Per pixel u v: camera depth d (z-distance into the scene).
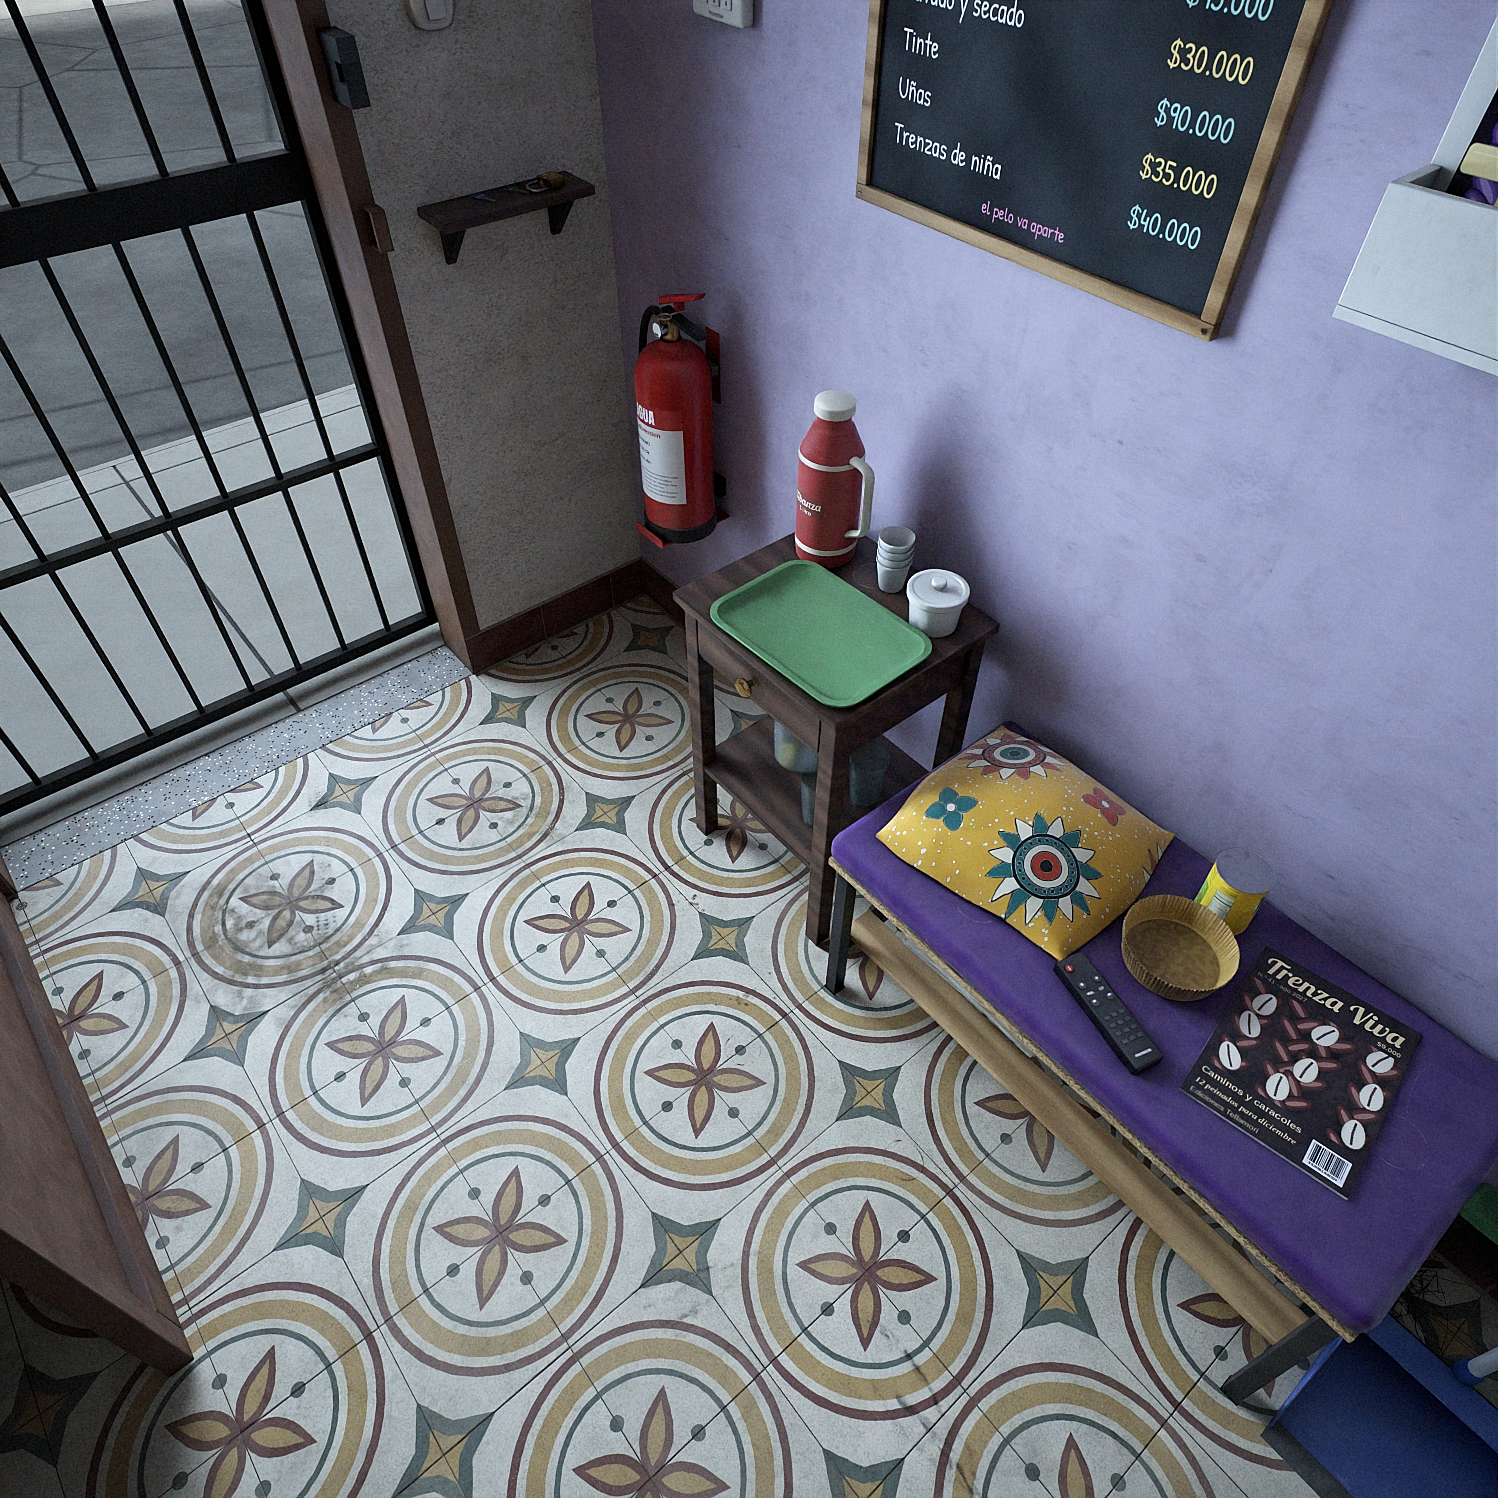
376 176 1.719
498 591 2.385
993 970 1.417
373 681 2.460
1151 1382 1.478
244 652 2.528
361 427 3.255
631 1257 1.585
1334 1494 1.390
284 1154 1.691
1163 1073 1.316
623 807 2.198
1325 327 1.105
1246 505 1.269
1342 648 1.259
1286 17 0.998
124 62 1.591
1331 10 0.975
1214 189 1.120
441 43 1.671
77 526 2.880
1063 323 1.349
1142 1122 1.283
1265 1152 1.249
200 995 1.888
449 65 1.696
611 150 1.931
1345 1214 1.201
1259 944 1.448
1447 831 1.265
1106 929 1.463
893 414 1.672
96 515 1.927
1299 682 1.326
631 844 2.130
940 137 1.355
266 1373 1.480
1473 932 1.302
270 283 1.893
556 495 2.335
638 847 2.125
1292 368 1.151
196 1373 1.480
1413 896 1.344
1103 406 1.360
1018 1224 1.622
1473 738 1.187
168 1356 1.434
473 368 2.026
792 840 1.865
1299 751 1.374
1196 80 1.085
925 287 1.500
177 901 2.028
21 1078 1.532
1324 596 1.245
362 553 2.328
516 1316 1.529
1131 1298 1.551
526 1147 1.700
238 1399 1.459
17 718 2.368
